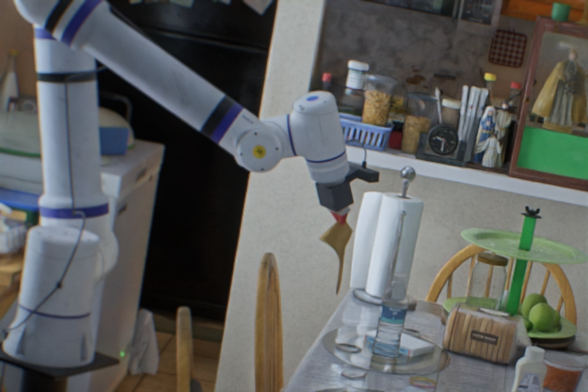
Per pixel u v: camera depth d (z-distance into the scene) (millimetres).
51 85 3656
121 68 3527
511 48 7343
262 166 3556
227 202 6602
